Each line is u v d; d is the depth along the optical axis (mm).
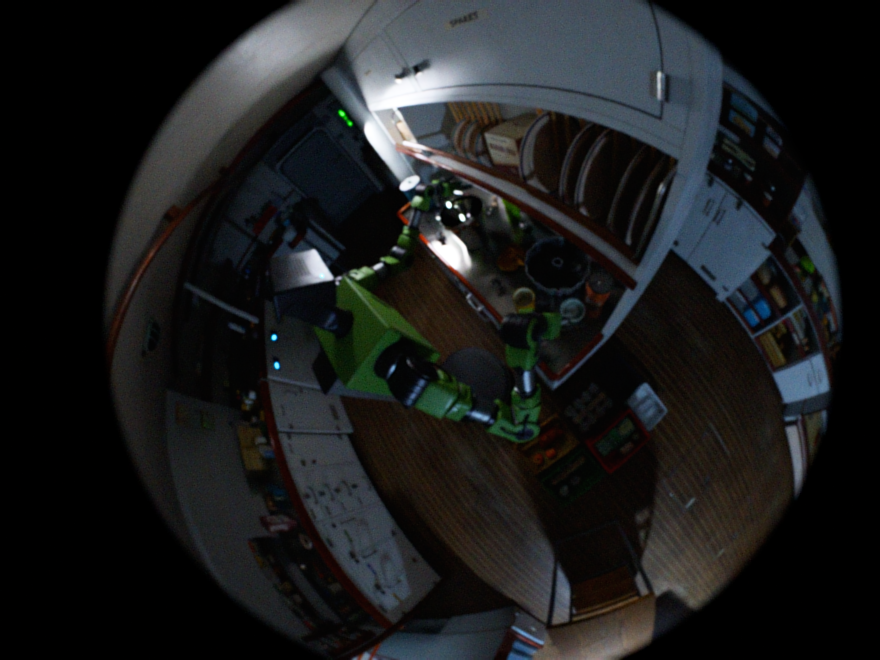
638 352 1454
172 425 470
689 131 105
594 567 888
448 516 1446
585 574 877
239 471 909
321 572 642
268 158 1786
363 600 519
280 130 1348
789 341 553
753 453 627
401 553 1158
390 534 1279
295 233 1994
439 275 2286
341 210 3306
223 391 1437
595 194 418
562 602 765
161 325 438
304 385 1822
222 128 187
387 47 265
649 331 1468
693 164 140
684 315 1382
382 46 264
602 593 587
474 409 544
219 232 1853
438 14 122
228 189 911
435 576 1103
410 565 1086
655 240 289
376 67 386
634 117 154
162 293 371
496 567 1138
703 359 1209
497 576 1090
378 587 706
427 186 838
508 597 942
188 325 1300
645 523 923
